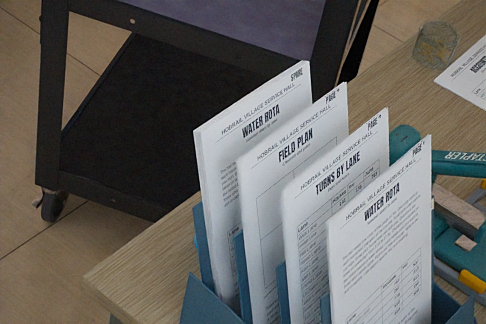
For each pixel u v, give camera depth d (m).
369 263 1.253
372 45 3.204
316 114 1.299
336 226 1.167
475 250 1.540
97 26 3.060
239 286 1.277
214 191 1.266
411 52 1.896
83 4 2.025
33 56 2.920
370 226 1.231
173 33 2.003
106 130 2.465
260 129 1.305
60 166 2.359
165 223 1.508
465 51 1.924
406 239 1.312
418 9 3.382
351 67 2.750
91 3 2.018
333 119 1.334
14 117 2.735
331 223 1.157
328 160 1.234
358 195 1.191
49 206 2.422
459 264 1.517
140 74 2.628
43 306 2.321
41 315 2.303
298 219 1.219
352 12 1.855
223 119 1.242
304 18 2.078
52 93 2.190
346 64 2.749
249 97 1.277
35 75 2.865
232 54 1.992
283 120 1.338
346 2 1.846
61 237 2.470
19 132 2.698
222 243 1.308
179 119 2.532
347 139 1.254
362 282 1.252
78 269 2.410
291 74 1.325
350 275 1.225
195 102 2.586
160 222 1.508
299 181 1.197
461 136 1.750
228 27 2.018
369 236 1.235
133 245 1.469
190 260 1.466
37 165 2.336
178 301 1.411
